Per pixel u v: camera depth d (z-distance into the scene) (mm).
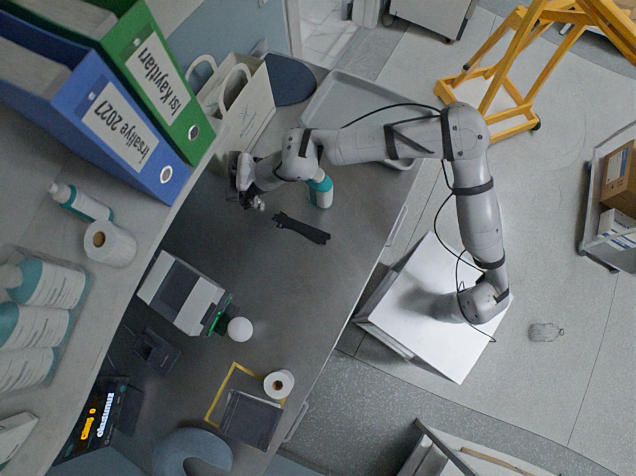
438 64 2134
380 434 1609
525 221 1867
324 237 940
